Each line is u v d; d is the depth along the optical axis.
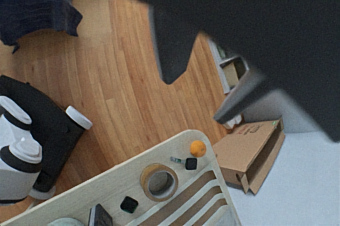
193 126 1.340
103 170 0.688
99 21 0.724
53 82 0.490
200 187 0.432
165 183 0.348
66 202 0.147
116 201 0.237
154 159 0.341
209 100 1.553
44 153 0.334
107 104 0.785
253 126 1.643
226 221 0.492
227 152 1.211
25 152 0.147
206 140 0.492
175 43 0.055
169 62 0.062
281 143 1.385
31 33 0.318
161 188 0.336
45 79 0.445
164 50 0.053
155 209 0.302
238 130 1.696
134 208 0.255
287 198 0.717
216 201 0.473
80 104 0.636
